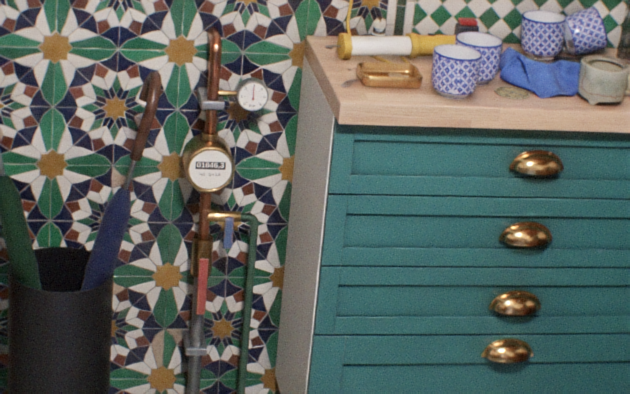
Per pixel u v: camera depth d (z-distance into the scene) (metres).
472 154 2.870
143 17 3.024
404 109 2.772
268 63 3.102
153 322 3.288
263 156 3.179
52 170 3.119
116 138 3.113
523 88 2.904
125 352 3.306
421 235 2.920
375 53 2.971
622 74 2.834
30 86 3.042
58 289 3.137
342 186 2.846
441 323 2.993
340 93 2.794
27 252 2.981
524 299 2.983
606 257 2.994
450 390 3.066
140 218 3.190
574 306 3.035
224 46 3.073
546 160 2.870
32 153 3.098
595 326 3.052
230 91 3.038
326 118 2.870
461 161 2.873
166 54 3.061
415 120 2.784
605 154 2.914
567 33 3.089
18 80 3.033
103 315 2.998
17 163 3.101
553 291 3.014
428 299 2.976
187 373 3.350
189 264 3.248
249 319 3.238
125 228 2.968
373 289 2.949
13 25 2.988
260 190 3.207
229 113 3.131
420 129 2.826
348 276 2.921
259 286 3.294
